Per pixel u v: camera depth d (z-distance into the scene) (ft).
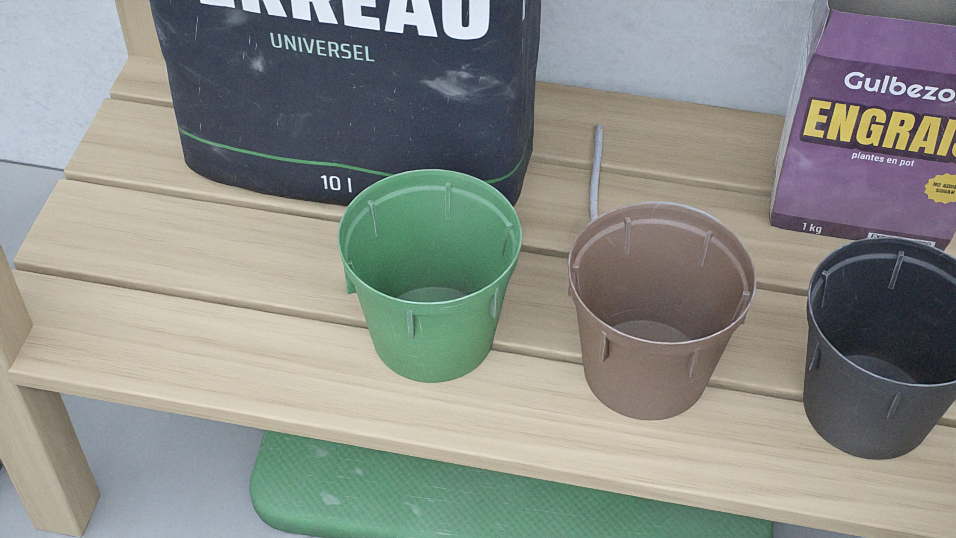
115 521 3.437
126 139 3.316
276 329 2.938
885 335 2.834
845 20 2.687
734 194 3.205
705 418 2.793
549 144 3.312
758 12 3.264
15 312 2.851
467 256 2.917
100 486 3.504
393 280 2.947
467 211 2.836
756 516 2.694
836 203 3.032
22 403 2.959
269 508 3.362
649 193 3.206
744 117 3.377
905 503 2.665
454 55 2.737
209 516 3.448
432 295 2.989
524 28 2.773
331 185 3.105
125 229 3.125
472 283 2.956
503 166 2.994
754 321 2.958
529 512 3.353
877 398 2.527
